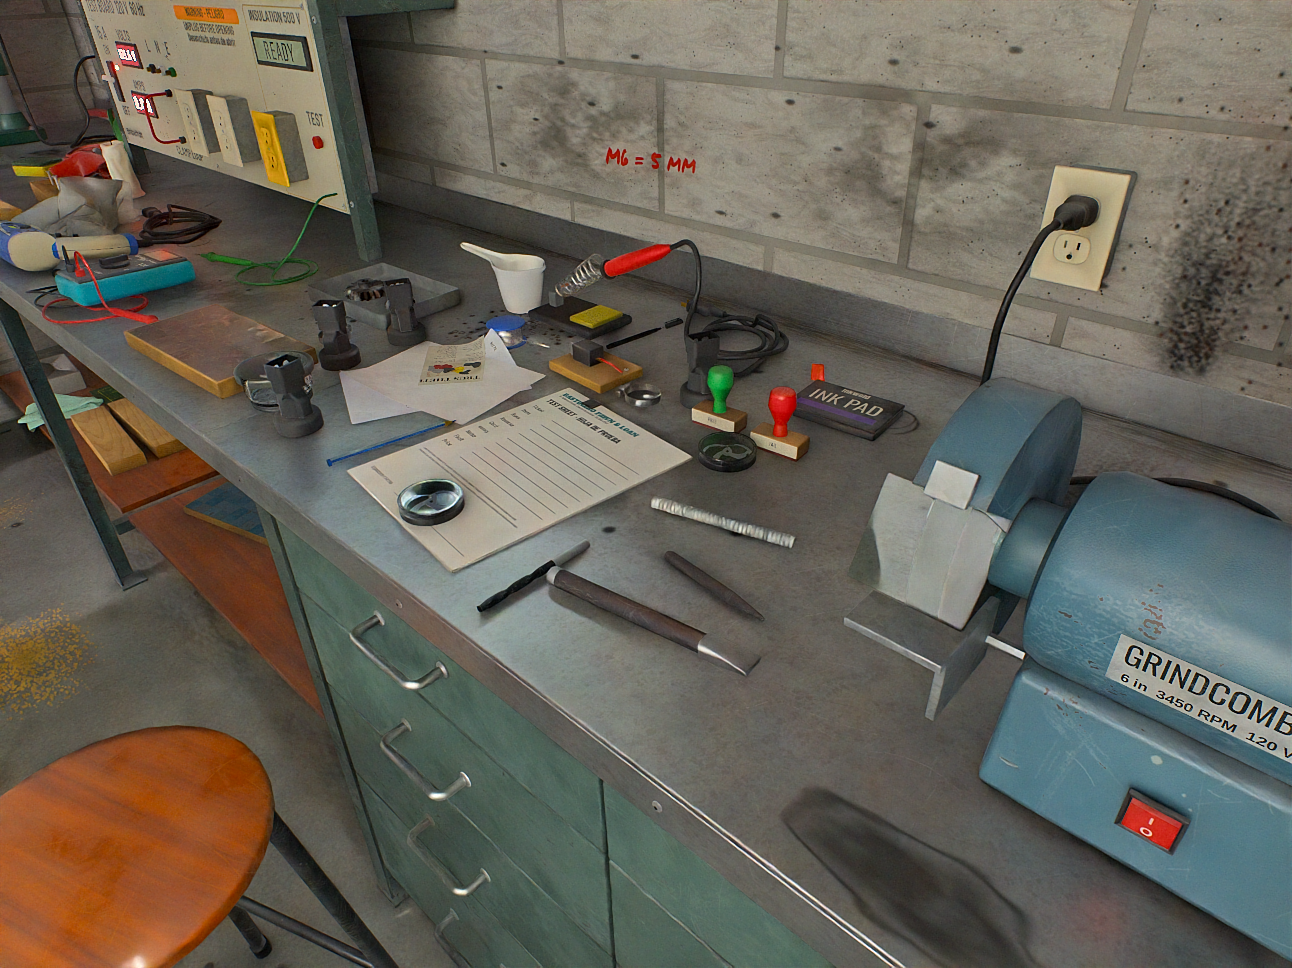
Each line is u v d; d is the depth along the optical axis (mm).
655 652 627
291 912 1388
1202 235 807
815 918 470
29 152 2287
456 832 986
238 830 822
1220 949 437
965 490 440
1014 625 645
